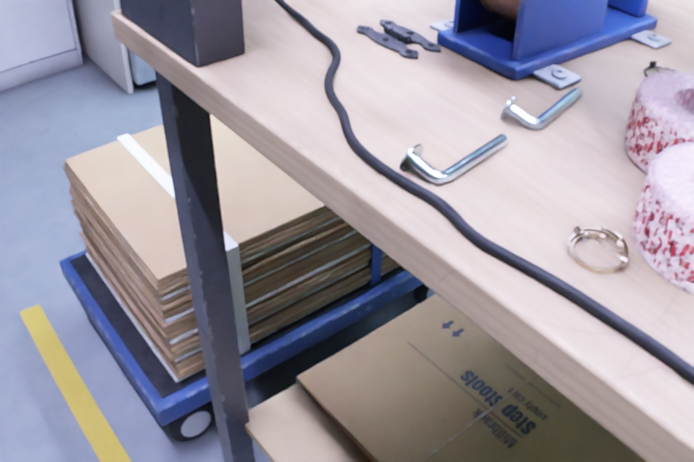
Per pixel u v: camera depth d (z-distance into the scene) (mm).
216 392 977
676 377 298
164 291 1027
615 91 521
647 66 562
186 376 1165
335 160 435
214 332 889
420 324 1172
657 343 306
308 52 563
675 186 349
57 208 1822
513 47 526
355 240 1266
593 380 305
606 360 307
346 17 626
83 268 1382
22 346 1430
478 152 431
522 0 501
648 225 355
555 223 387
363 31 593
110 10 2186
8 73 2364
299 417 1050
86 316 1508
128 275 1157
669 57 581
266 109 486
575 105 500
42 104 2292
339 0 661
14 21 2281
